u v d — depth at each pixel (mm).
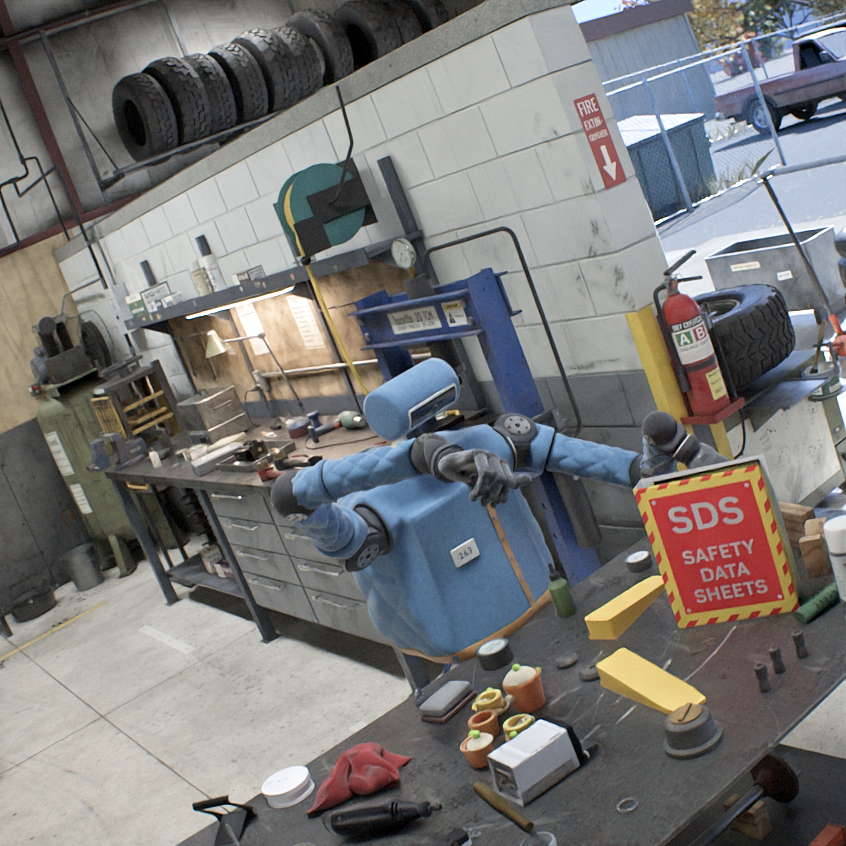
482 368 4515
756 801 2539
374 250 4313
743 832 2548
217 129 8537
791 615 2129
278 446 5368
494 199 3997
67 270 8288
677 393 3744
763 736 1784
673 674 2105
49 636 7231
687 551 2199
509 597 2568
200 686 5428
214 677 5476
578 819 1775
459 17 3698
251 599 5629
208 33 9180
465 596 2523
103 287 7469
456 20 3717
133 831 4188
